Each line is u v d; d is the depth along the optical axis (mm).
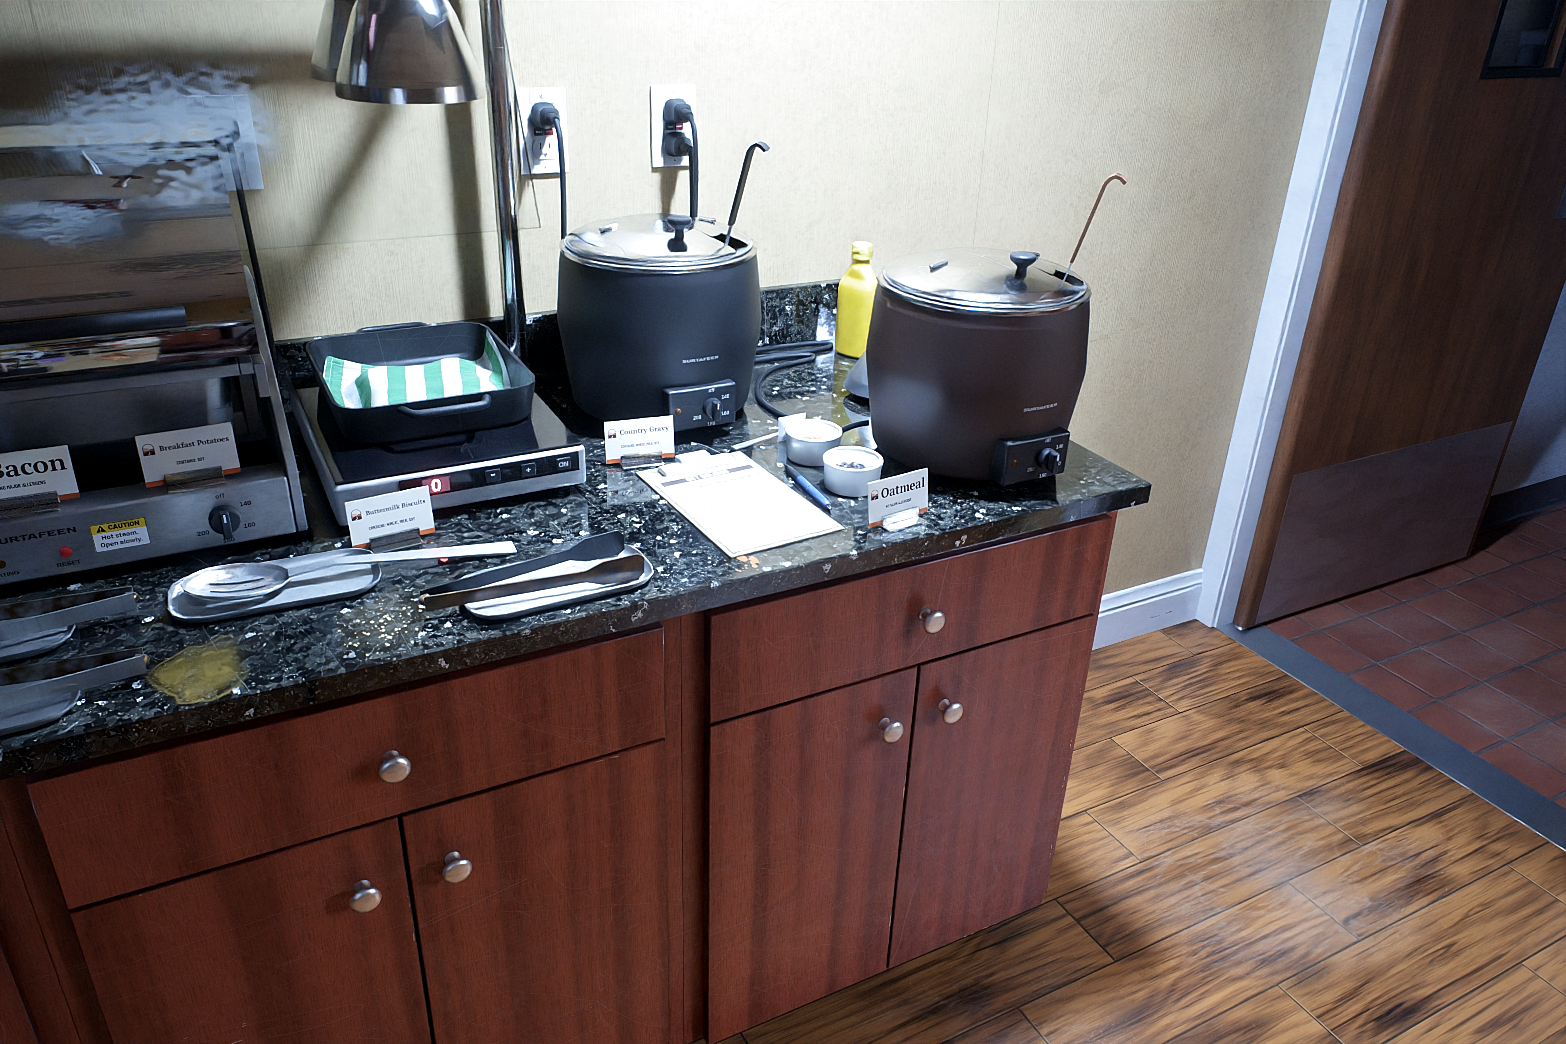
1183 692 2566
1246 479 2635
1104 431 2436
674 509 1372
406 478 1287
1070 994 1813
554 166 1645
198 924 1124
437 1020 1326
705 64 1694
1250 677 2629
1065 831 2148
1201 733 2433
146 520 1176
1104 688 2569
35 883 1047
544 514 1349
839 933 1620
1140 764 2333
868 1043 1719
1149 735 2421
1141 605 2726
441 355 1605
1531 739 2456
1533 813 2239
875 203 1932
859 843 1558
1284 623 2848
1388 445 2761
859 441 1579
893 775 1532
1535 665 2717
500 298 1694
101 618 1117
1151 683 2593
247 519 1224
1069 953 1887
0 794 999
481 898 1281
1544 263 2754
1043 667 1589
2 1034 1073
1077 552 1522
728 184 1791
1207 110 2198
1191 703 2529
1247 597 2765
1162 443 2542
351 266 1576
